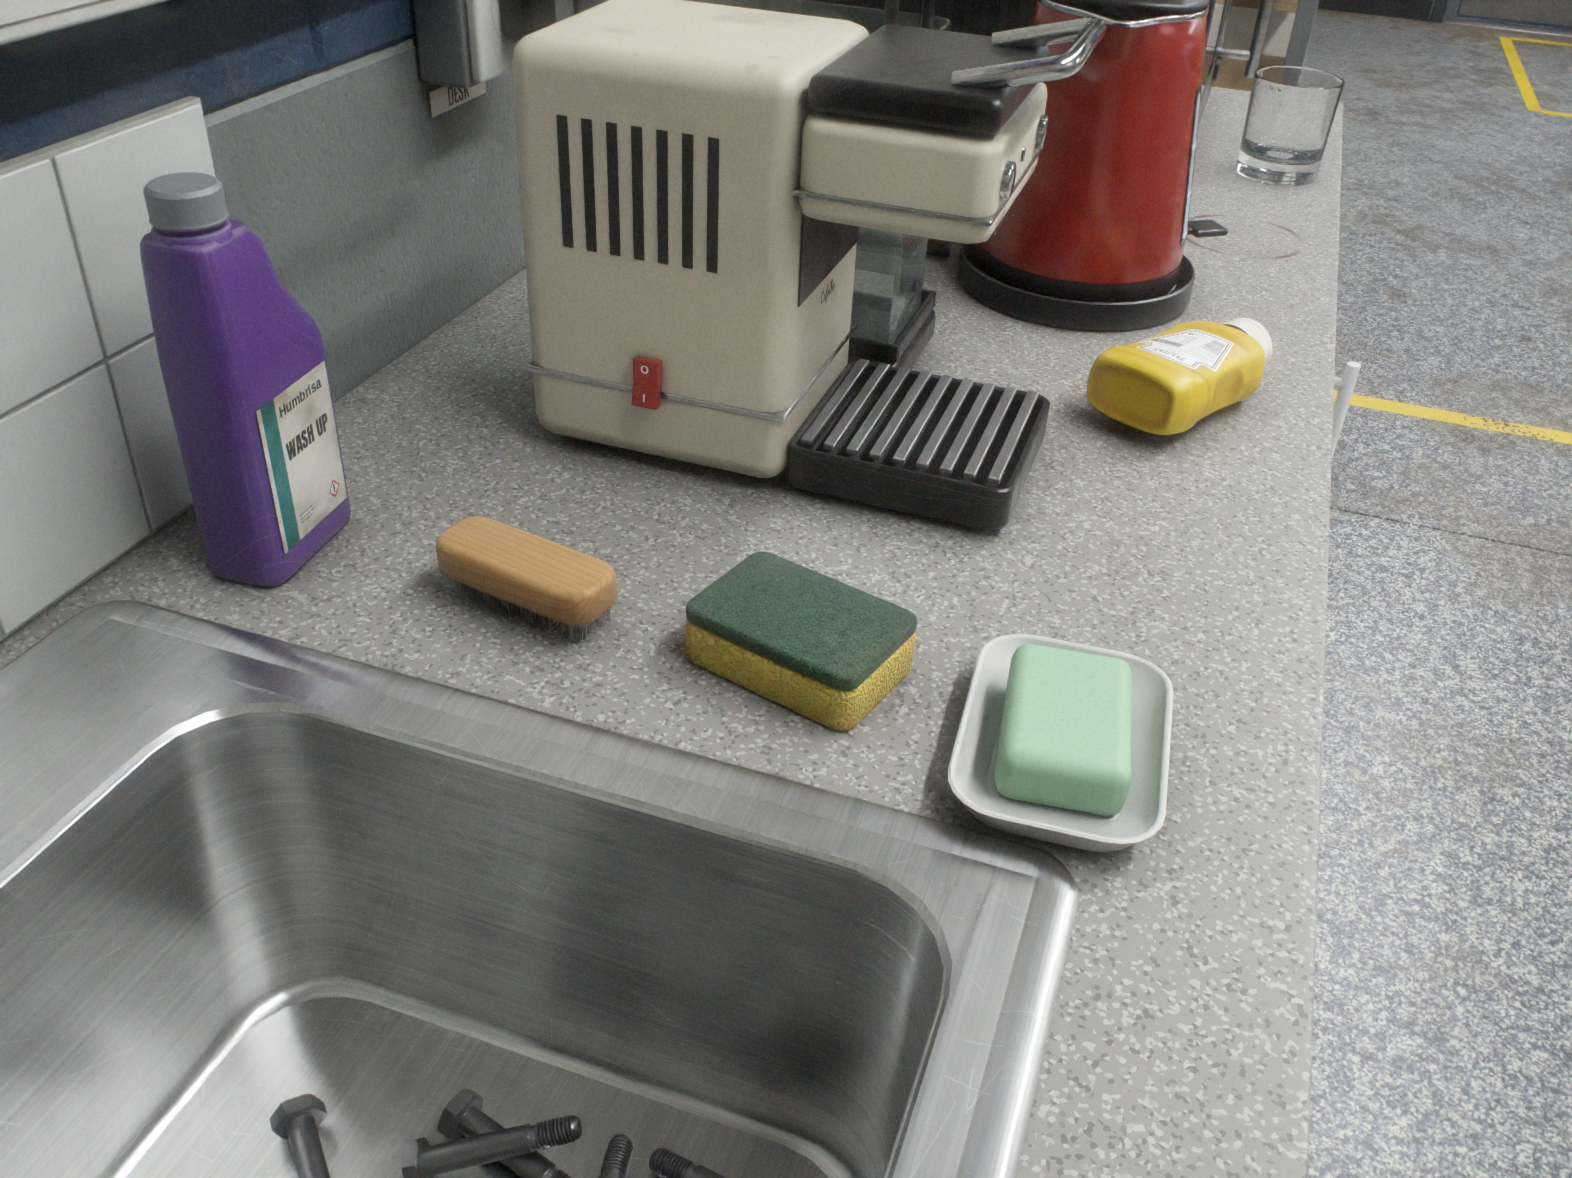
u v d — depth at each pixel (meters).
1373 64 5.651
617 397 0.774
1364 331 3.319
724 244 0.700
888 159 0.647
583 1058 0.656
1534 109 5.152
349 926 0.669
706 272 0.712
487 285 1.001
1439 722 2.078
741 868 0.560
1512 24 6.426
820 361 0.792
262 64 0.725
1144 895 0.536
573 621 0.639
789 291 0.710
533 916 0.619
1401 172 4.415
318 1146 0.602
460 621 0.666
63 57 0.604
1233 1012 0.491
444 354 0.913
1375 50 5.869
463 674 0.632
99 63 0.624
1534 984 1.664
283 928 0.666
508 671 0.636
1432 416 2.947
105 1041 0.583
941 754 0.600
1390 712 2.093
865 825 0.558
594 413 0.786
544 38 0.684
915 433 0.772
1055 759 0.553
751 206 0.684
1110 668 0.603
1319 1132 1.482
